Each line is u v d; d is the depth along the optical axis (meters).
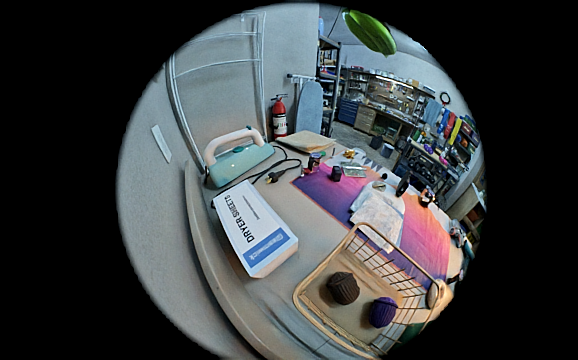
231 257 0.212
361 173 0.411
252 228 0.191
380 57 1.790
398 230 0.254
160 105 0.173
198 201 0.242
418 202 0.328
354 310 0.143
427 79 1.223
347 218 0.291
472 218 0.531
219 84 0.445
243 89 0.567
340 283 0.153
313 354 0.084
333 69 3.052
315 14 0.305
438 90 1.152
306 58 0.656
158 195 0.123
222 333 0.062
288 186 0.362
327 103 3.743
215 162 0.319
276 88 0.713
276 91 0.730
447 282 0.113
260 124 0.826
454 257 0.156
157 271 0.050
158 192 0.125
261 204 0.226
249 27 0.256
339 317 0.137
